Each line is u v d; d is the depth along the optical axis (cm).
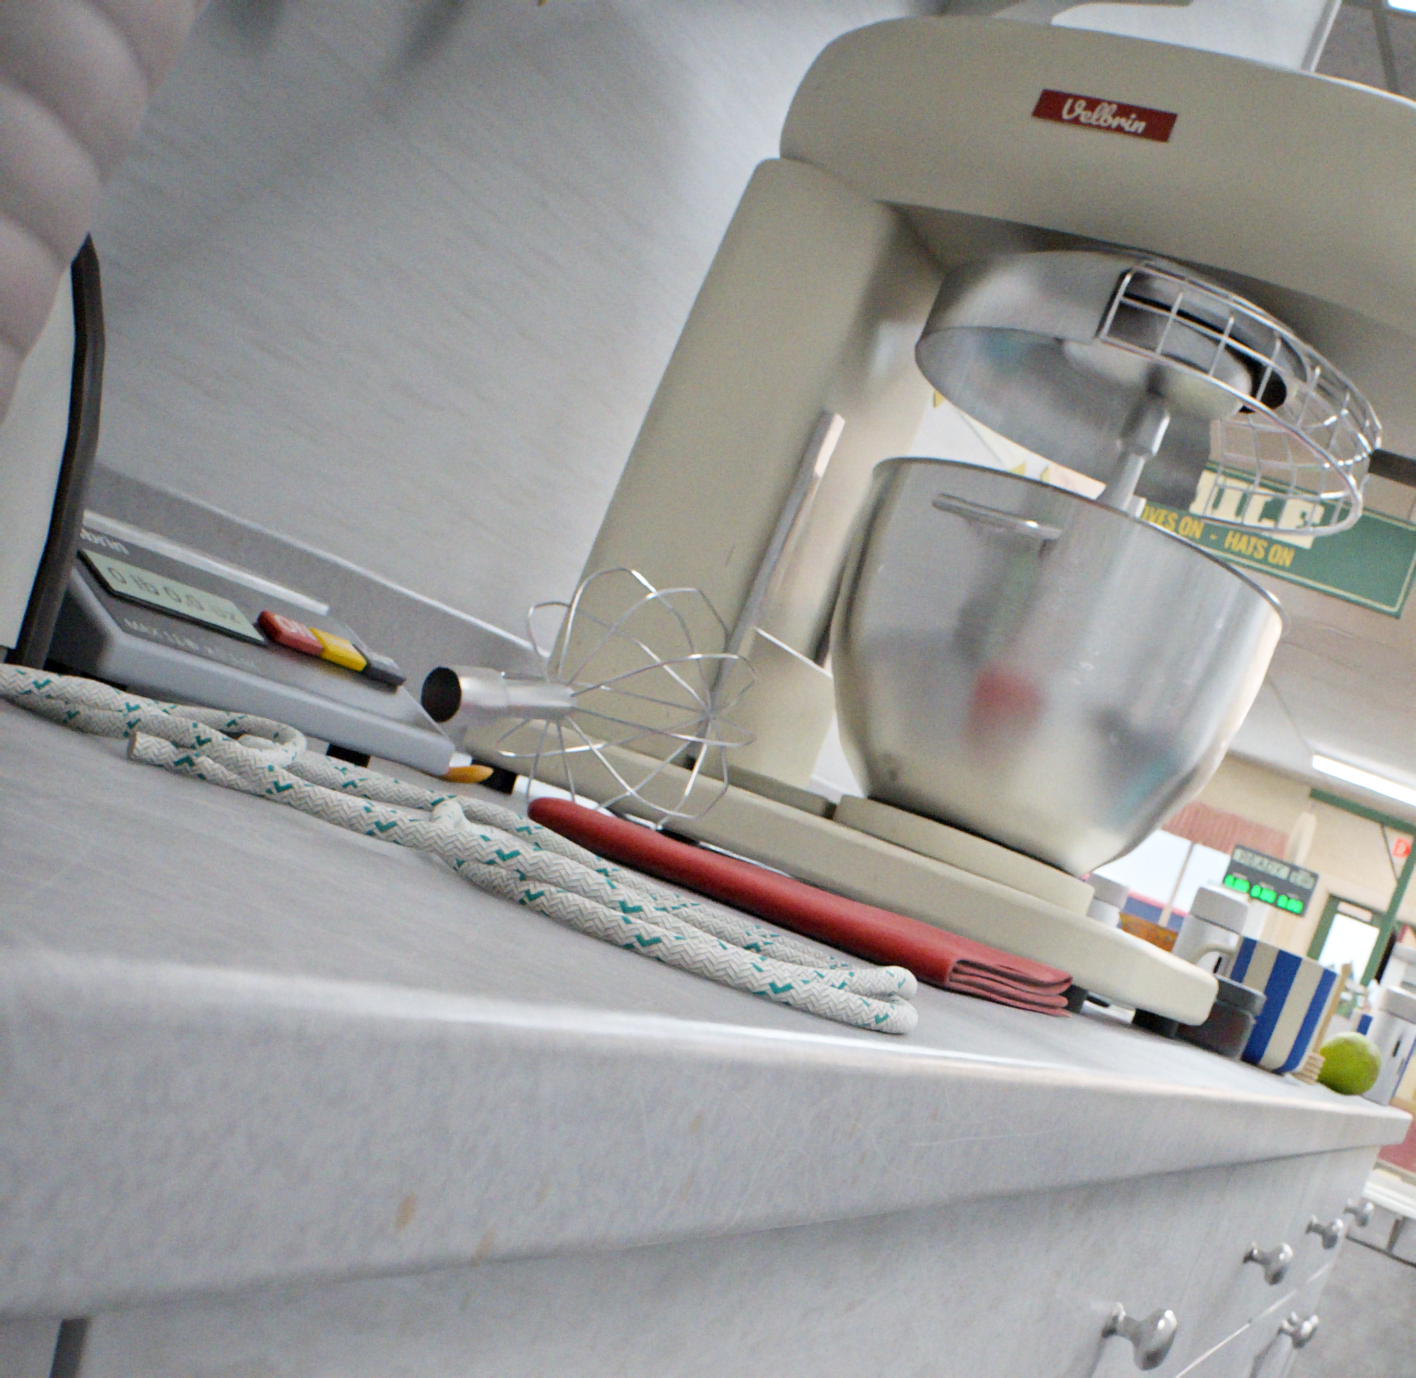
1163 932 172.4
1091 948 89.7
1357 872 1208.6
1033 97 93.0
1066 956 89.6
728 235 103.0
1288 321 96.4
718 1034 26.5
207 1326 20.8
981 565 93.2
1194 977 106.4
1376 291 89.6
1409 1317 396.1
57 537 43.7
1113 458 117.9
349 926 21.8
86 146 13.6
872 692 99.0
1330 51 269.0
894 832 100.5
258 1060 16.5
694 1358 36.3
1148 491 117.9
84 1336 18.9
